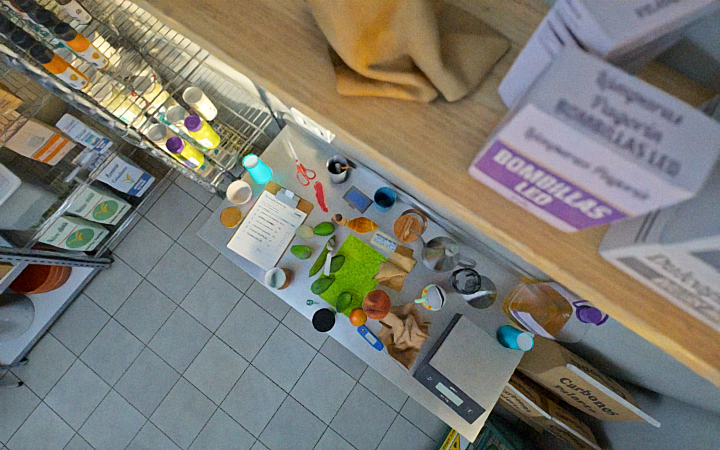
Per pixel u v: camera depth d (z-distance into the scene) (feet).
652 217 0.783
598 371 4.326
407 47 0.990
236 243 3.720
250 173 3.660
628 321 0.901
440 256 3.282
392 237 3.728
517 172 0.807
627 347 3.529
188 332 6.362
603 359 4.547
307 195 3.848
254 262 3.671
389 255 3.684
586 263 0.908
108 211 5.937
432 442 5.905
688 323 0.871
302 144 3.989
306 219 3.785
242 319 6.404
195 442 5.945
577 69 0.625
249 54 1.066
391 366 3.431
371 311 3.223
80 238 5.766
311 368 6.198
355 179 3.884
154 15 1.165
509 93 0.975
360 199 3.772
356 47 0.923
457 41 1.007
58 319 6.444
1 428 6.032
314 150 3.970
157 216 6.878
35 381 6.201
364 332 3.454
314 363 6.216
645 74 1.034
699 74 1.013
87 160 5.159
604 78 0.620
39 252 5.147
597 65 0.627
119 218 6.288
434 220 3.696
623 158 0.585
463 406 3.197
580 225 0.848
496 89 1.028
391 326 3.494
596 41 0.665
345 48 0.930
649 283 0.870
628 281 0.896
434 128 1.002
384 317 3.266
